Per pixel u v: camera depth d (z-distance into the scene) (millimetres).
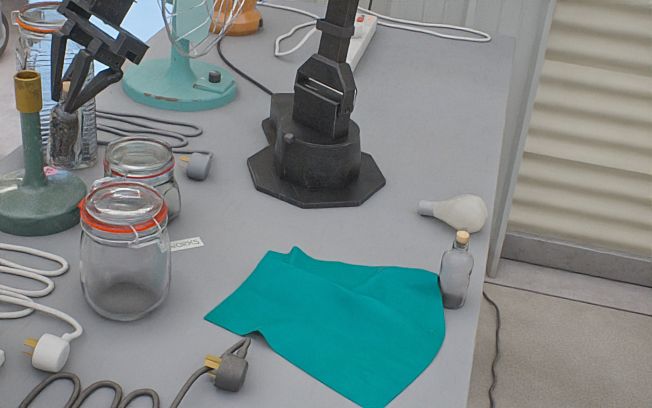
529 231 2611
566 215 2559
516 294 2499
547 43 2328
